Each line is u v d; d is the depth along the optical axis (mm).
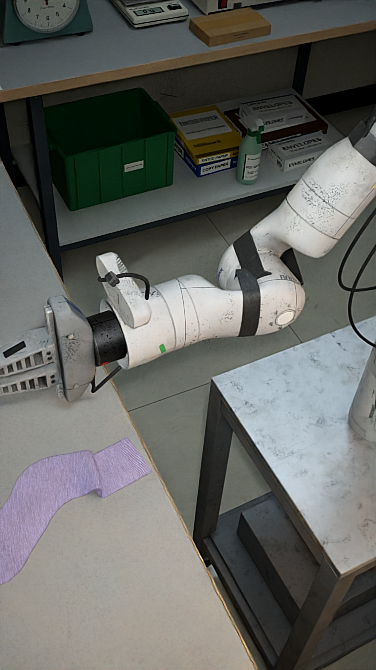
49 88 1837
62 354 681
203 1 2074
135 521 1017
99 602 940
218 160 2534
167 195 2472
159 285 726
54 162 2366
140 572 969
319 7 2179
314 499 1095
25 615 924
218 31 1982
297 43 2078
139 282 2469
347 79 3147
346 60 3068
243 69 2867
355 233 2696
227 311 722
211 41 1971
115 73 1889
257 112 2671
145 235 2632
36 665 885
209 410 1303
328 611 1142
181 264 2539
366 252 2628
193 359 2255
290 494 1098
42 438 1101
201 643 911
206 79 2823
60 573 963
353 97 3223
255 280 733
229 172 2576
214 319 723
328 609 1132
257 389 1228
